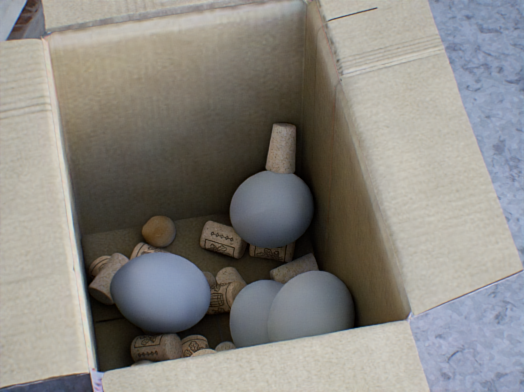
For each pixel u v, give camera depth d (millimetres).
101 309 1177
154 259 1106
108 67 1068
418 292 884
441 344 1163
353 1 1032
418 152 945
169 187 1196
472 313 1181
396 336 870
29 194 933
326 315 1032
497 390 1136
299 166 1208
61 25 1032
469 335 1168
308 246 1216
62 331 868
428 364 1151
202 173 1190
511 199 1253
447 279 886
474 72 1346
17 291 887
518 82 1338
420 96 973
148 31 1047
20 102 982
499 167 1275
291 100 1139
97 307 1179
